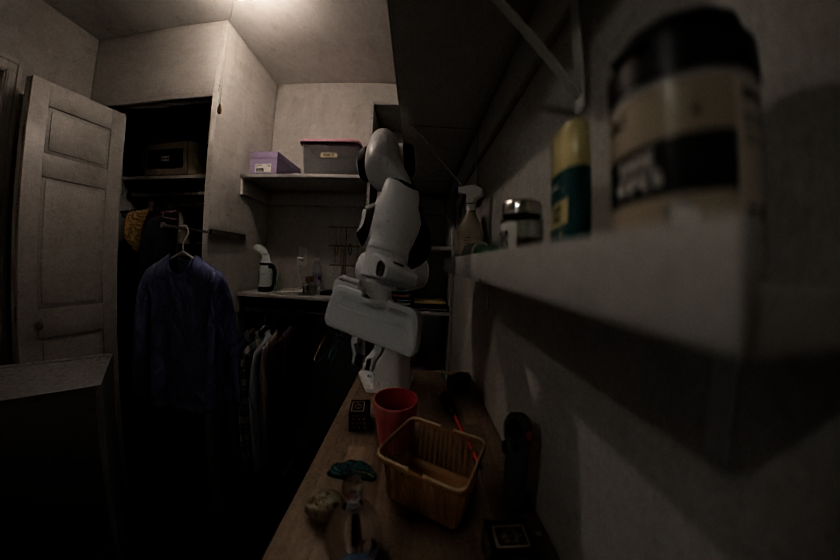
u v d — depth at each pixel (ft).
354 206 6.151
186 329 3.556
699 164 0.355
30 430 2.093
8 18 2.662
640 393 0.751
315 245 6.195
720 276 0.214
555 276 0.545
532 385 1.547
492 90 2.282
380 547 1.138
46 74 3.329
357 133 6.206
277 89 6.151
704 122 0.349
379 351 1.599
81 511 2.390
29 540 1.972
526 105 1.737
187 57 4.173
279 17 4.251
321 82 6.153
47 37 3.248
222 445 4.506
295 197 6.116
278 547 1.075
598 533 0.863
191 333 3.538
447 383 2.878
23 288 2.938
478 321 3.011
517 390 1.776
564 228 0.800
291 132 6.166
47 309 3.243
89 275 3.852
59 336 3.411
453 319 4.988
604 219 0.964
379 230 1.612
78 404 2.458
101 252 4.050
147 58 4.150
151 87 4.157
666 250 0.278
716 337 0.215
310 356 5.885
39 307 3.149
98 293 3.999
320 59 5.370
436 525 1.271
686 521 0.549
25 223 2.943
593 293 0.416
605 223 0.958
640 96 0.423
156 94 4.161
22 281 2.925
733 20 0.339
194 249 5.162
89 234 3.834
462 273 1.698
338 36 4.762
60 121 3.284
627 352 0.820
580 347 1.093
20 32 2.854
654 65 0.395
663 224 0.284
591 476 0.944
